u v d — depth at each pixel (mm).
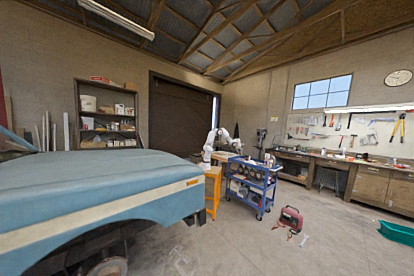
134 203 723
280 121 4119
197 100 5454
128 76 3493
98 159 1017
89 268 947
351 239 1663
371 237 1715
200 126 5747
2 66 2248
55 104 2703
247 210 2150
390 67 2520
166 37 3594
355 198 2502
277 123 4192
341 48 3028
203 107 5769
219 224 1796
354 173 2496
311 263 1323
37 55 2474
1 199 453
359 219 2079
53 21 2548
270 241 1562
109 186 649
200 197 1049
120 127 3321
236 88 5433
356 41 2848
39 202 503
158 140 4588
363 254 1458
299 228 1733
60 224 537
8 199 461
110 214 647
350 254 1449
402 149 2432
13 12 2251
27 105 2472
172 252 1356
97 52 3026
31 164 801
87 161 953
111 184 657
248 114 5020
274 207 2280
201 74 5254
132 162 1014
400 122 2440
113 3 2643
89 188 602
